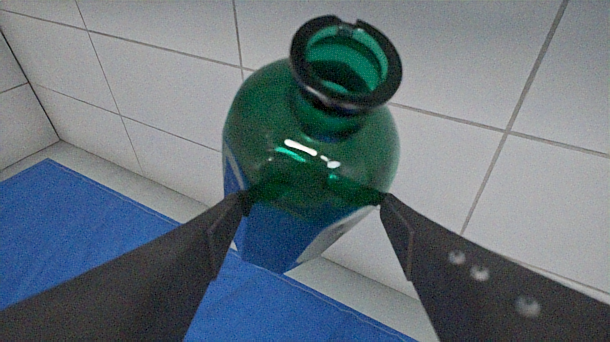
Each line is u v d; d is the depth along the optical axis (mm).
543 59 179
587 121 185
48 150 538
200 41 289
